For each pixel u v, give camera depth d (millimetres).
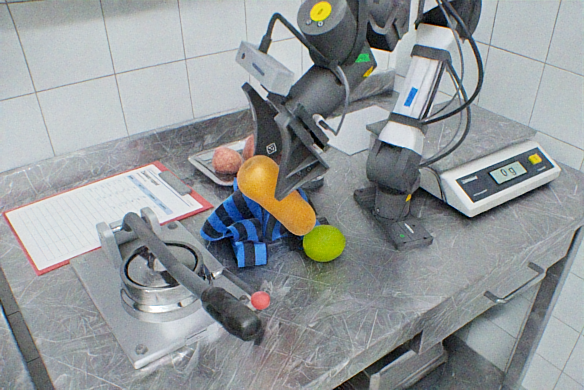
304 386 643
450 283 804
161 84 1061
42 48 885
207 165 1079
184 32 1035
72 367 657
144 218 813
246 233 860
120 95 1019
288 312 745
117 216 923
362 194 990
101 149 1016
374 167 845
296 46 1223
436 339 902
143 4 956
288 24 544
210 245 868
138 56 1002
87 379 643
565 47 1060
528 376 1511
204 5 1032
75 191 987
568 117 1116
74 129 995
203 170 1029
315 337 708
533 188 1018
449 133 1048
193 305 718
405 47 1409
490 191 954
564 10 1030
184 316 715
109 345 688
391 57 1440
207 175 1016
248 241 826
